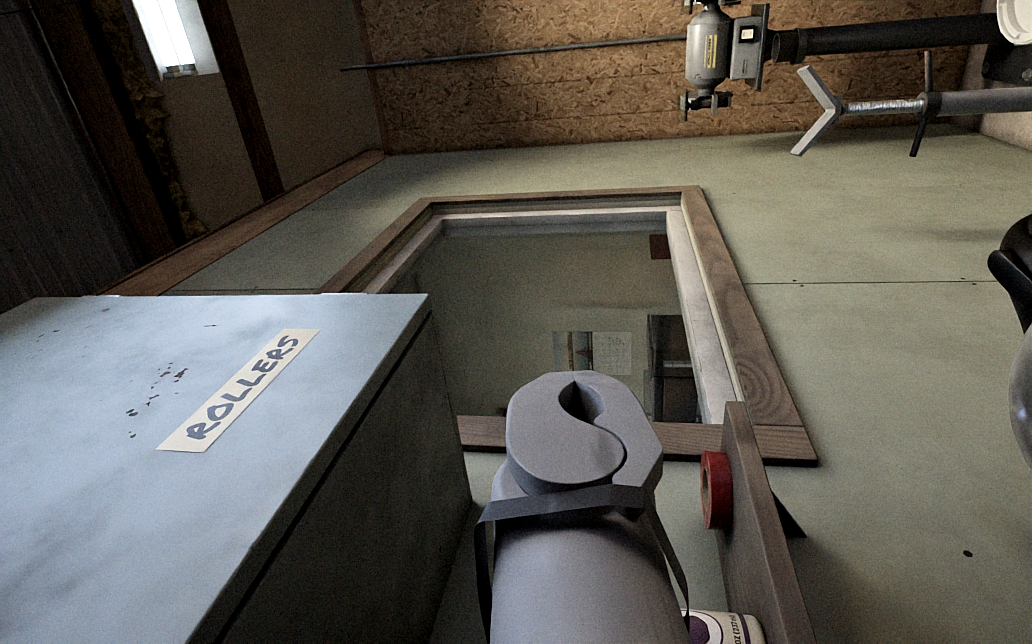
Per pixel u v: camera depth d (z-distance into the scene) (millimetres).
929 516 553
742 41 1766
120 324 501
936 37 1707
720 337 938
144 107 2755
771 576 347
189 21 1695
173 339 464
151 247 3024
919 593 483
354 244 1475
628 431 217
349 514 348
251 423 348
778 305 968
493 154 2356
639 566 166
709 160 1921
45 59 2576
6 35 2418
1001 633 445
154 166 2950
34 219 2594
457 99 2381
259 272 1355
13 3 2431
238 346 442
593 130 2352
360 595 362
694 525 573
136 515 285
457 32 2247
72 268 2756
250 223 1745
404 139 2509
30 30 2507
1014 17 1424
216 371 410
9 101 2458
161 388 395
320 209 1826
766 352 820
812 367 797
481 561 198
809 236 1232
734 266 1099
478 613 508
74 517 287
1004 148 1726
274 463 312
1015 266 261
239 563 253
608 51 2190
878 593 487
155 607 235
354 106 2625
